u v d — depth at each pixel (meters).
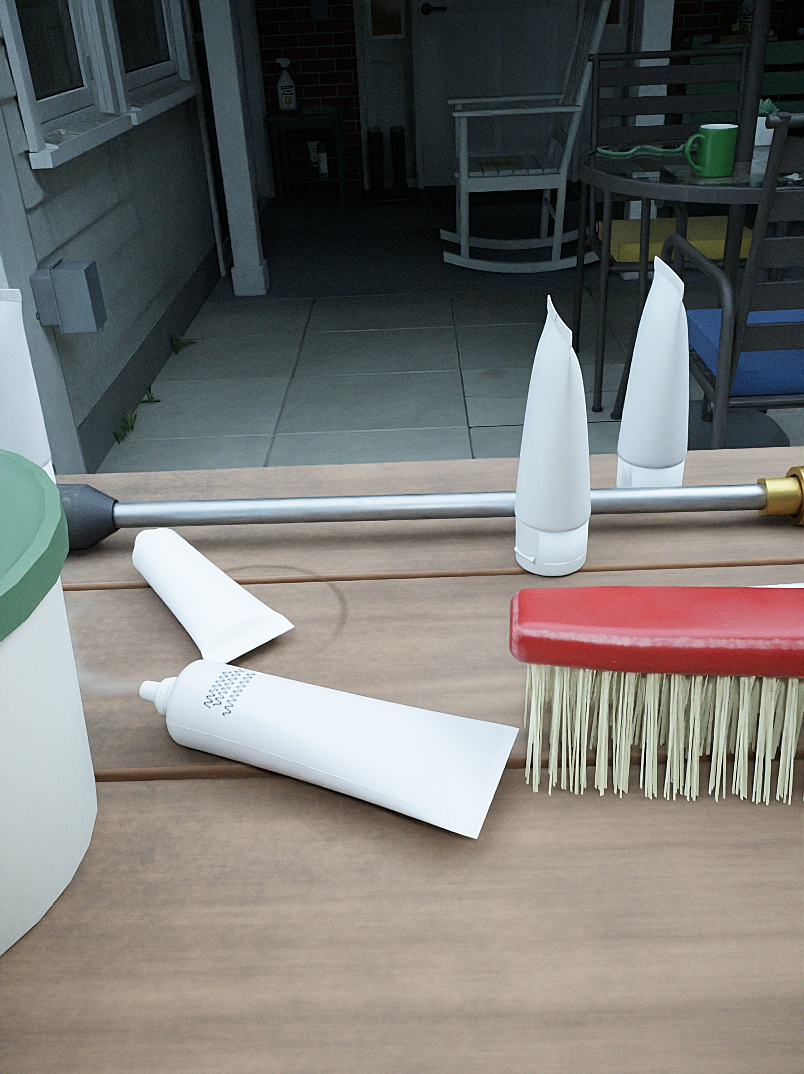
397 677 0.385
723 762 0.319
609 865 0.299
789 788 0.315
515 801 0.324
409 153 6.004
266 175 5.820
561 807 0.321
